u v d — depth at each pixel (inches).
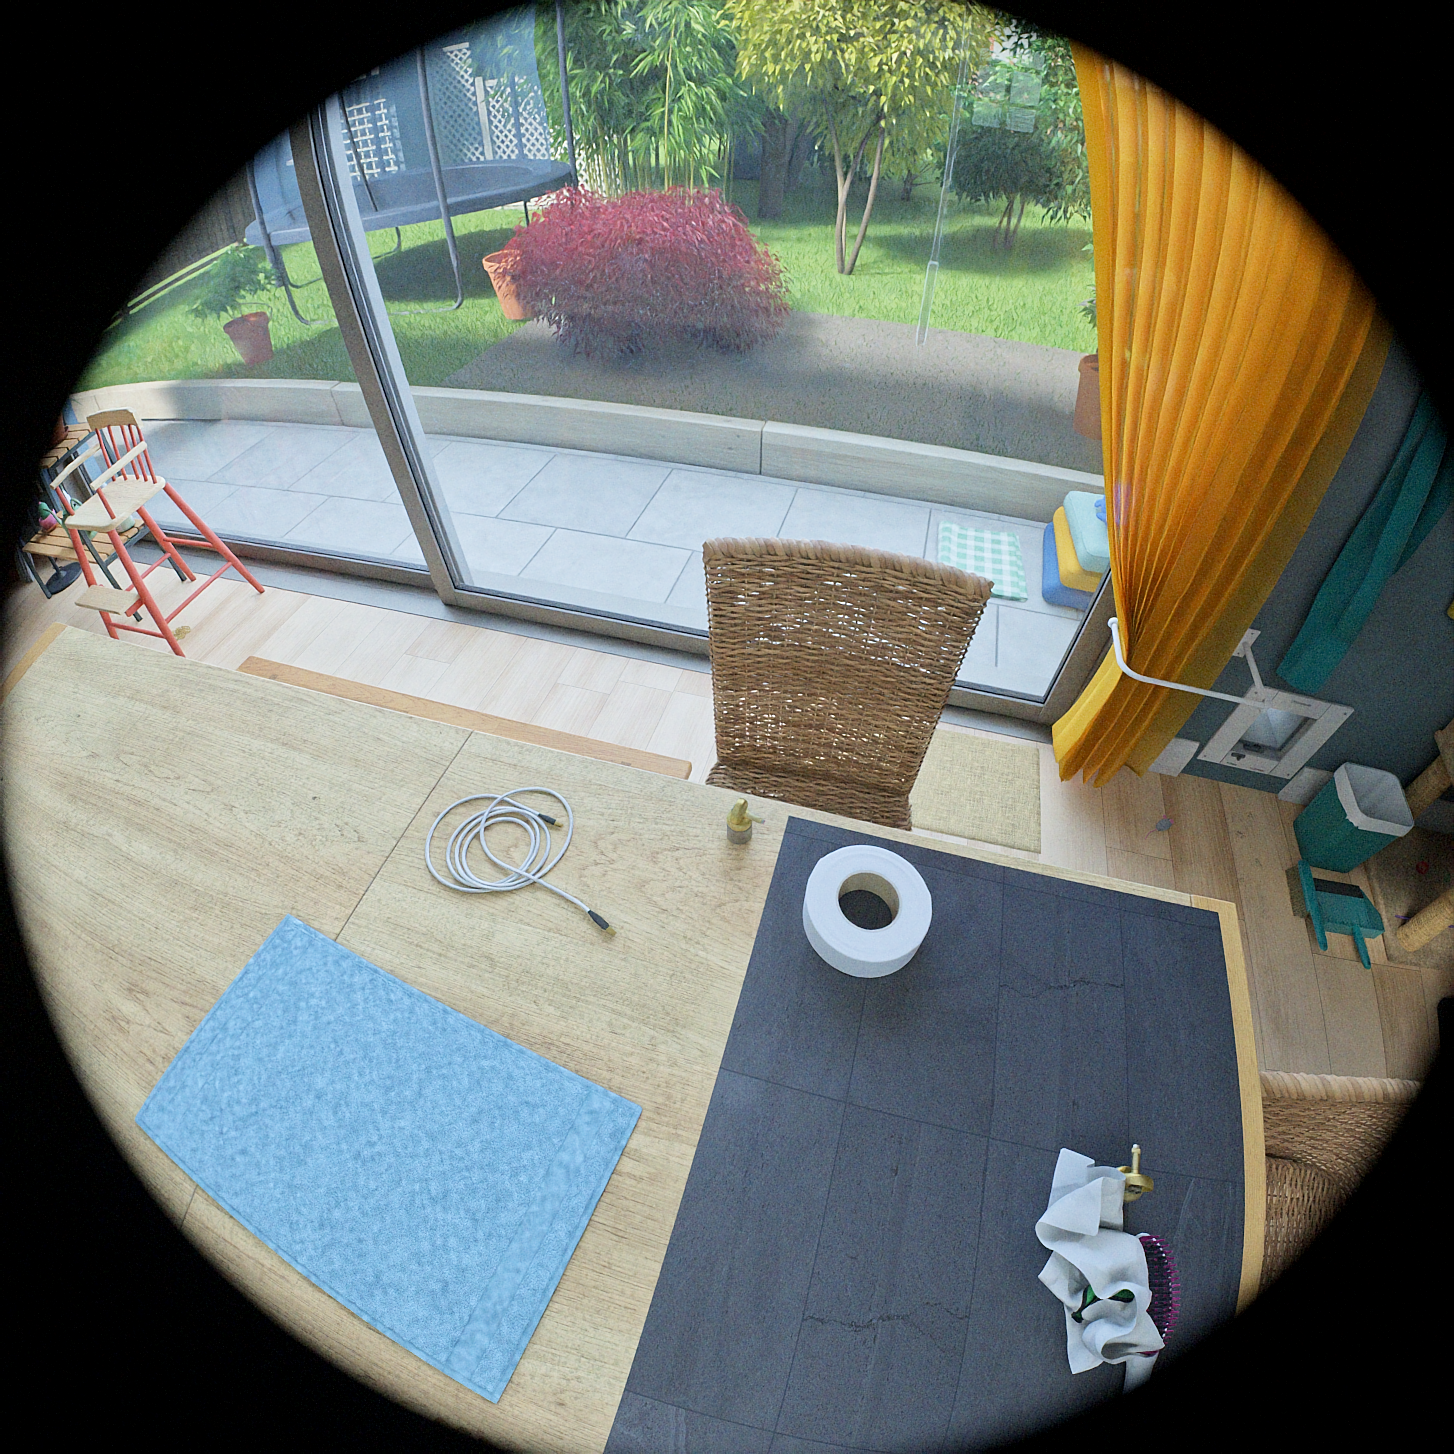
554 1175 25.63
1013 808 72.56
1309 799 72.45
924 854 35.89
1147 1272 21.40
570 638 89.36
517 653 87.53
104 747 39.52
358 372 67.72
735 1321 22.51
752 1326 22.40
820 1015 30.29
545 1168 25.78
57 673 44.13
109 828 35.49
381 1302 21.99
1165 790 74.63
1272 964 60.71
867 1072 28.67
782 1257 23.99
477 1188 25.13
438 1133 26.41
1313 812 67.73
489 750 40.10
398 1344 21.09
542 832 36.44
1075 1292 21.82
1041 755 77.76
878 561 40.73
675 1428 19.93
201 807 36.80
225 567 89.17
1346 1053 54.39
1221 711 68.08
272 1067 27.62
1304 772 70.11
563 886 34.36
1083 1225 22.36
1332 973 59.76
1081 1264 21.32
